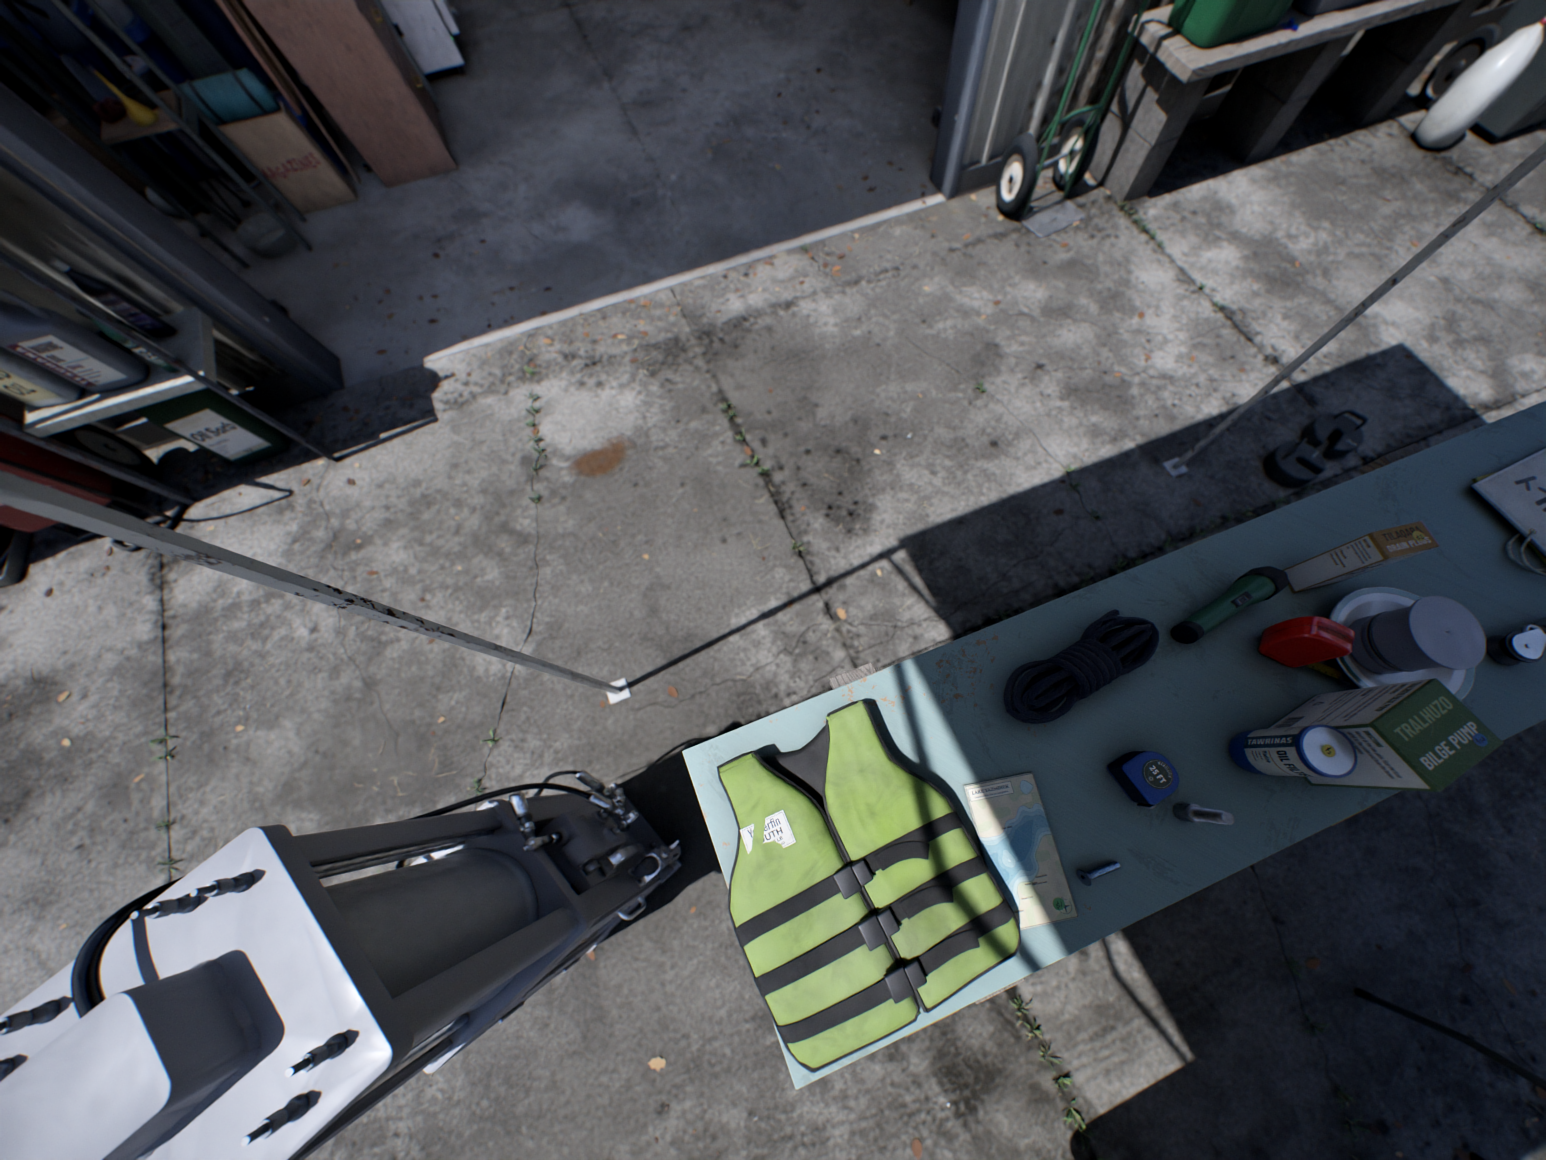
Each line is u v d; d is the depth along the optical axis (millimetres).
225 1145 420
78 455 1374
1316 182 2040
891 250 1951
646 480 1632
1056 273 1900
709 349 1805
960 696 589
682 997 1176
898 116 2215
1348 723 479
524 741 1370
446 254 1979
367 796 1330
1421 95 2162
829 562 1529
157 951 466
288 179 1961
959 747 571
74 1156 372
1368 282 1863
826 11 2488
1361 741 473
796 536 1559
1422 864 1243
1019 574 1507
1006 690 553
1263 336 1787
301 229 2037
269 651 1463
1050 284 1882
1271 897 1225
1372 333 1785
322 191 2027
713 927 1221
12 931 1240
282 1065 437
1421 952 1184
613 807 961
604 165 2138
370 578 1534
